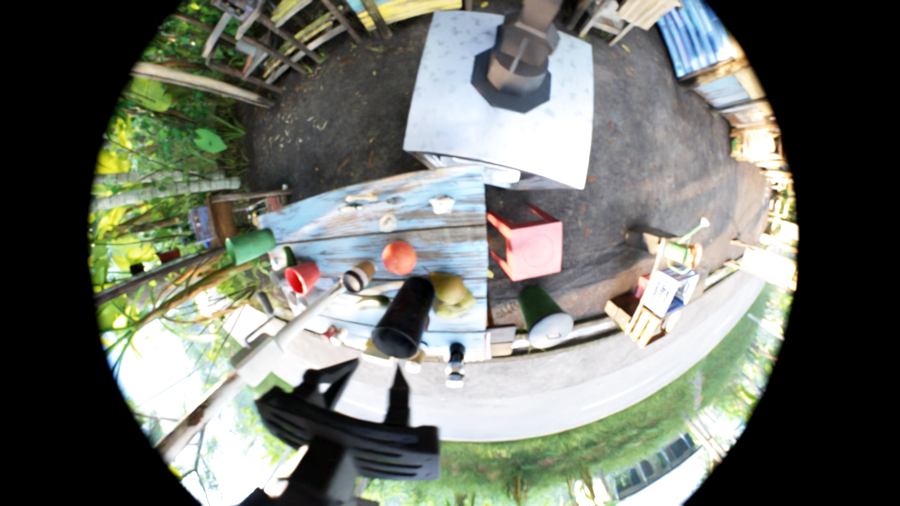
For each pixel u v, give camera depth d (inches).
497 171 32.97
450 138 13.10
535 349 54.08
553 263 25.88
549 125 11.32
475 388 64.43
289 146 42.20
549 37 4.28
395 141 38.86
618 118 26.15
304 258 19.39
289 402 2.34
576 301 45.86
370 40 28.13
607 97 24.85
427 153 14.99
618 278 40.92
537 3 2.29
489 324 33.73
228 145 40.71
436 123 12.80
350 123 38.21
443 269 16.66
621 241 37.22
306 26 18.26
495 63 8.18
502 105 11.20
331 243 17.75
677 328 39.35
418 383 68.54
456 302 14.82
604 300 44.24
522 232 25.12
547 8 2.33
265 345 7.38
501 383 60.99
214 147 26.46
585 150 11.33
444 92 11.72
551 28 3.77
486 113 11.94
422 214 15.23
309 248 18.64
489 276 46.92
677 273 19.17
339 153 41.42
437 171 13.87
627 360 50.47
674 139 20.65
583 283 43.56
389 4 16.51
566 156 11.93
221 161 43.16
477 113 12.05
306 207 16.81
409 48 28.98
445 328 19.22
